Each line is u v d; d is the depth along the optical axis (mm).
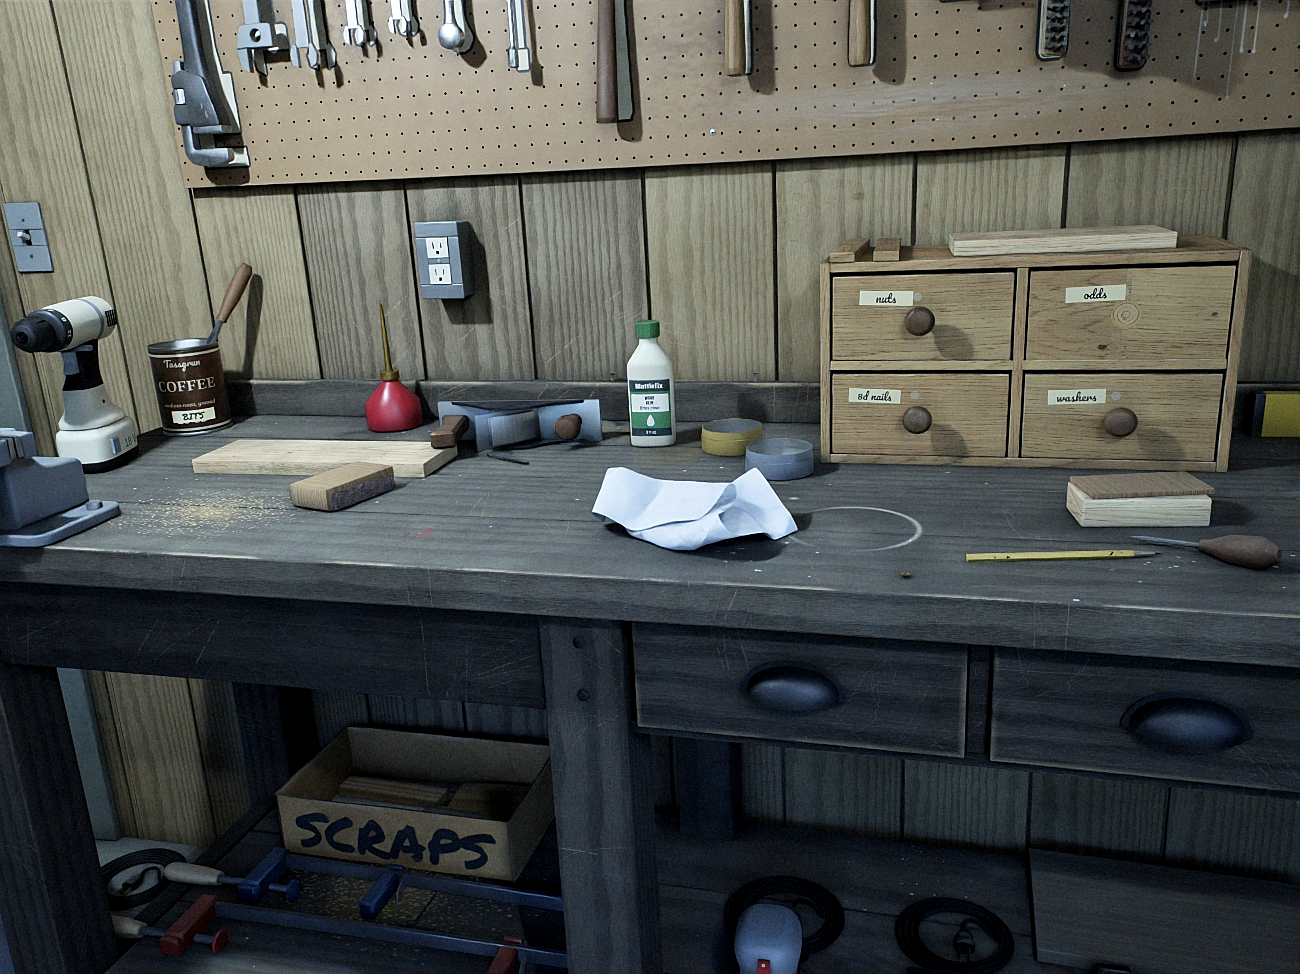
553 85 1520
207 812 2147
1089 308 1229
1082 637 921
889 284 1279
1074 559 1010
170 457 1567
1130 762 977
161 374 1669
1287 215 1351
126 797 2194
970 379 1287
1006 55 1359
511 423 1495
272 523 1242
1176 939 1436
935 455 1325
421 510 1260
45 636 1302
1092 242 1241
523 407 1490
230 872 1707
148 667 1274
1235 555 966
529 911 1577
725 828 1707
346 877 1676
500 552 1109
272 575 1131
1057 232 1304
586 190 1576
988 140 1392
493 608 1071
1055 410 1271
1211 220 1375
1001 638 940
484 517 1227
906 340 1293
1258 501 1140
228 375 1834
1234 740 926
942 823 1724
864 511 1174
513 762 1836
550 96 1525
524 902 1584
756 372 1587
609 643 1082
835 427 1347
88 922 1482
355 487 1296
